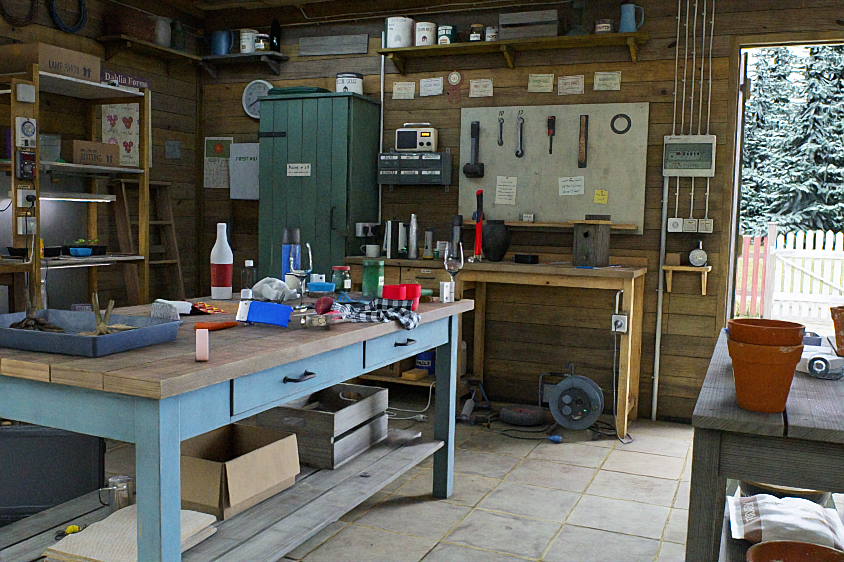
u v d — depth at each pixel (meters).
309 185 4.782
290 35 5.223
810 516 2.069
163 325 1.876
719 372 1.705
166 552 1.596
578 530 2.823
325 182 4.735
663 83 4.291
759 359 1.322
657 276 4.379
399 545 2.657
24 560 1.920
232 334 2.070
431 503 3.060
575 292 4.572
